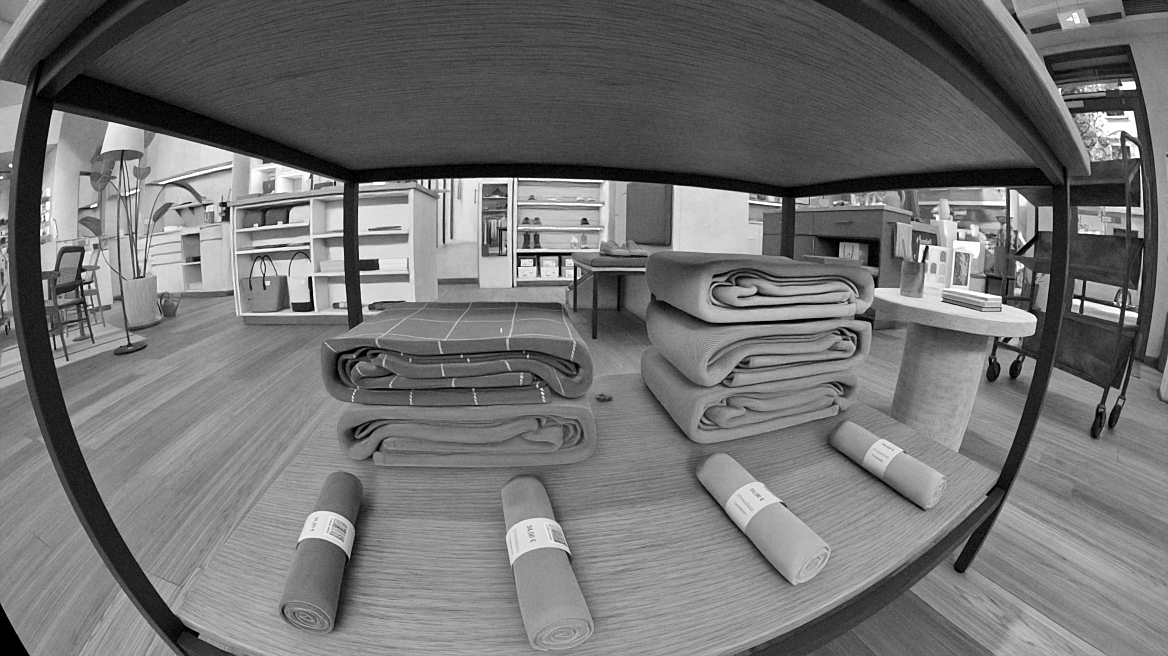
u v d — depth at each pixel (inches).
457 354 19.35
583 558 13.73
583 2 8.17
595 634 9.81
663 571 12.91
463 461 19.59
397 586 10.73
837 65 9.80
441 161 28.76
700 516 16.35
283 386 45.11
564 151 27.14
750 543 14.07
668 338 26.36
